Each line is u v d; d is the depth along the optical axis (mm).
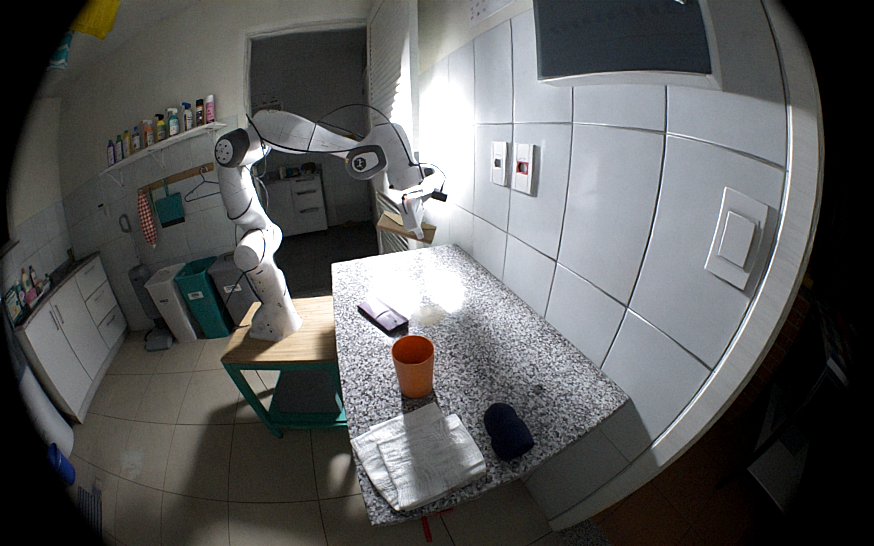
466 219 967
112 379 837
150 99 874
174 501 427
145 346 1251
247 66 1171
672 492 518
